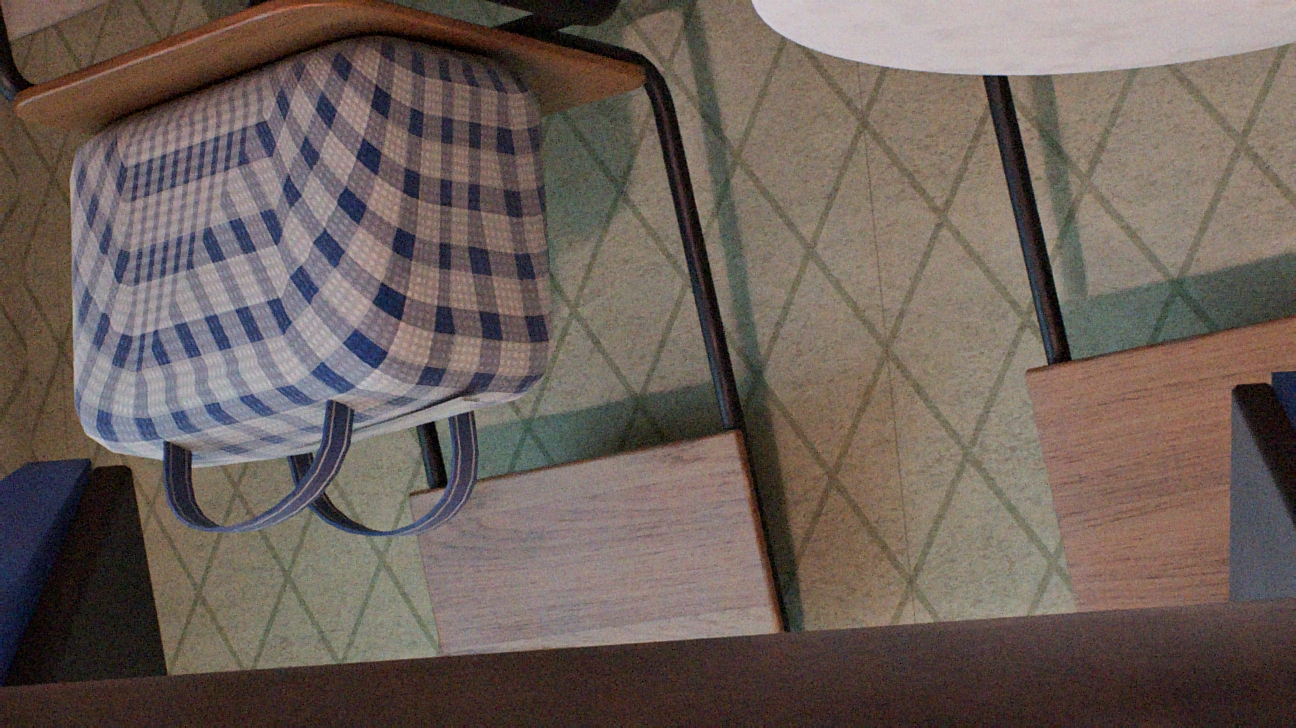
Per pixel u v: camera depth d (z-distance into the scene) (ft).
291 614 8.553
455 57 6.356
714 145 7.537
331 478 6.256
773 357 7.351
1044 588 6.740
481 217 6.290
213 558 8.817
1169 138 6.592
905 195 7.098
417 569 8.196
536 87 6.873
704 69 7.580
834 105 7.271
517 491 7.393
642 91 7.726
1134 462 6.192
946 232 7.005
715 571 7.021
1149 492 6.178
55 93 6.547
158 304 6.491
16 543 0.400
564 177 7.904
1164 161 6.597
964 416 6.931
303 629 8.512
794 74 7.368
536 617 7.408
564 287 7.875
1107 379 6.208
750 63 7.472
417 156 6.167
